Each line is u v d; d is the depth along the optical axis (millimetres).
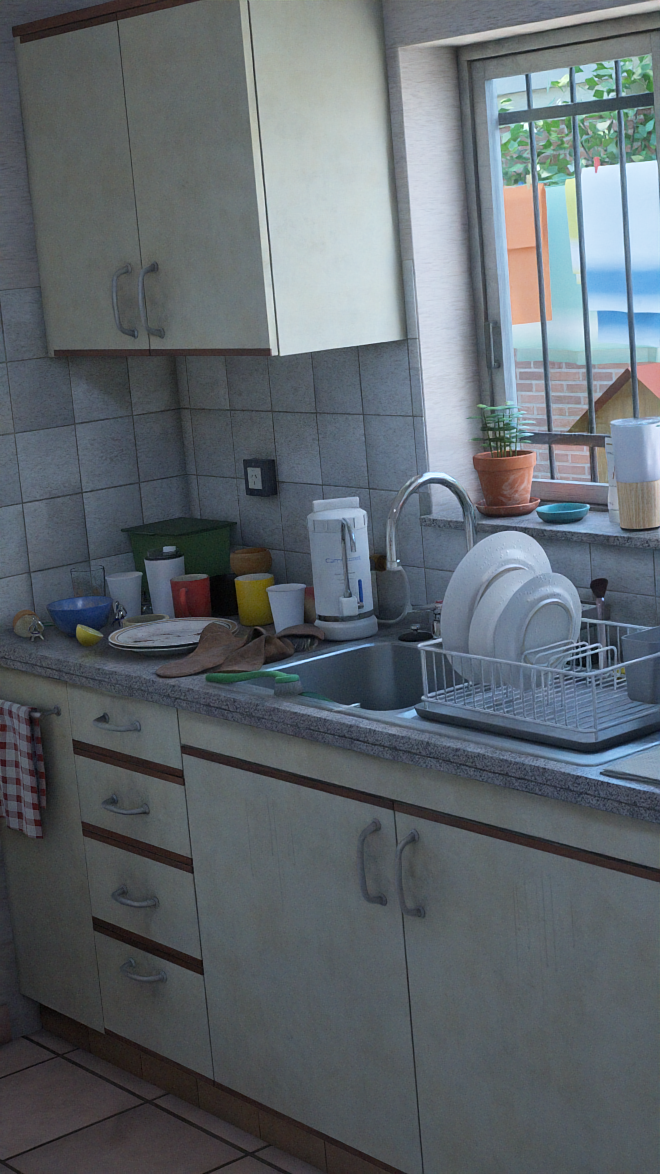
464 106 3757
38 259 4139
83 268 4008
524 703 3184
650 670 2978
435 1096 3193
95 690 3794
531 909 2927
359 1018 3317
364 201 3680
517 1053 3013
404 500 3444
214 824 3554
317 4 3567
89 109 3886
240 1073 3640
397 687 3720
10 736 3997
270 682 3579
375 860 3202
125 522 4347
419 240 3735
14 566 4179
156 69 3689
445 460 3830
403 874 3151
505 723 3071
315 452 4061
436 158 3743
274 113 3529
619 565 3453
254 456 4228
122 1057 4072
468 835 3008
